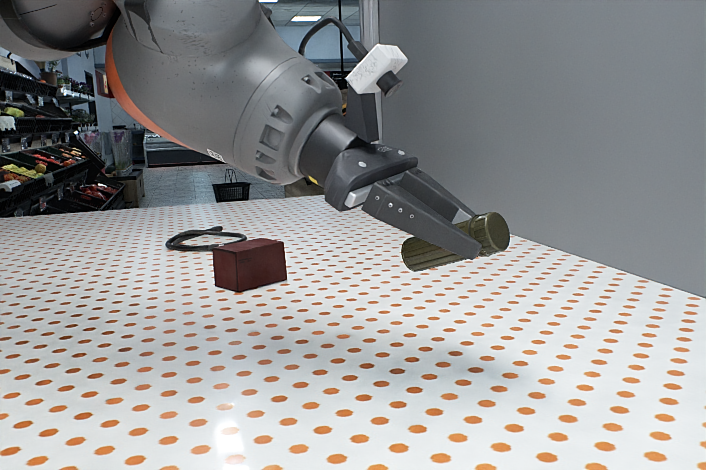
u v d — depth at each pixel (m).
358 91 0.483
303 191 6.608
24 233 1.328
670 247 0.749
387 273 0.872
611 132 0.832
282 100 0.485
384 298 0.755
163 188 10.626
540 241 1.019
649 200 0.775
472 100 1.206
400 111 1.588
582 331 0.617
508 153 1.093
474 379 0.518
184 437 0.442
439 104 1.355
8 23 0.547
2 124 4.505
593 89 0.860
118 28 0.506
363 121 0.493
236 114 0.491
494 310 0.693
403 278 0.842
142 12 0.462
